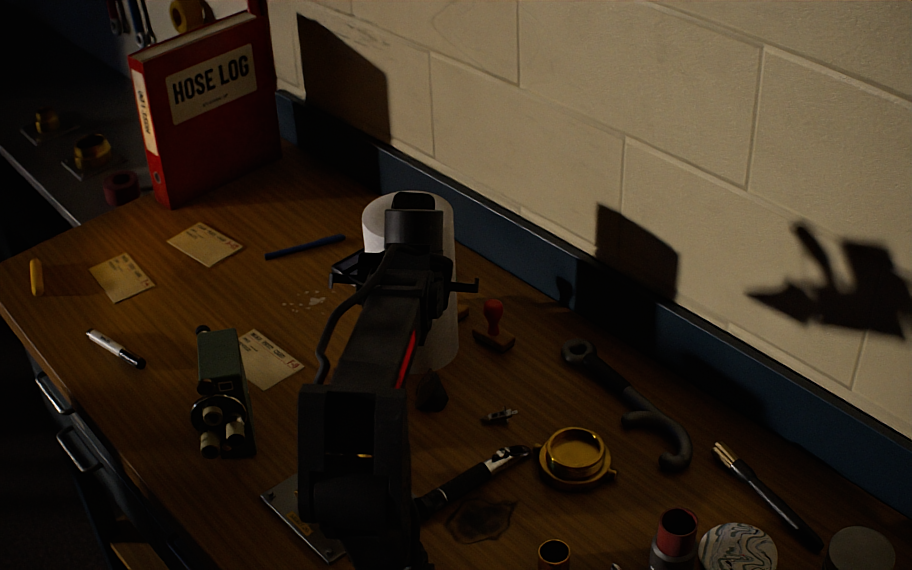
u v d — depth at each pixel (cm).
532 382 149.4
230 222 187.1
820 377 130.4
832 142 113.8
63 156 233.3
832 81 110.2
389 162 185.2
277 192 194.6
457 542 126.6
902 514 124.6
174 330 162.7
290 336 160.3
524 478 134.6
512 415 144.2
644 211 143.6
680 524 119.3
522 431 141.6
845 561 113.3
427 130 175.7
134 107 251.3
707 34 121.5
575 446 135.3
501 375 151.0
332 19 183.4
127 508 169.0
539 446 136.9
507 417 142.2
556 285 163.0
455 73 163.1
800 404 132.2
